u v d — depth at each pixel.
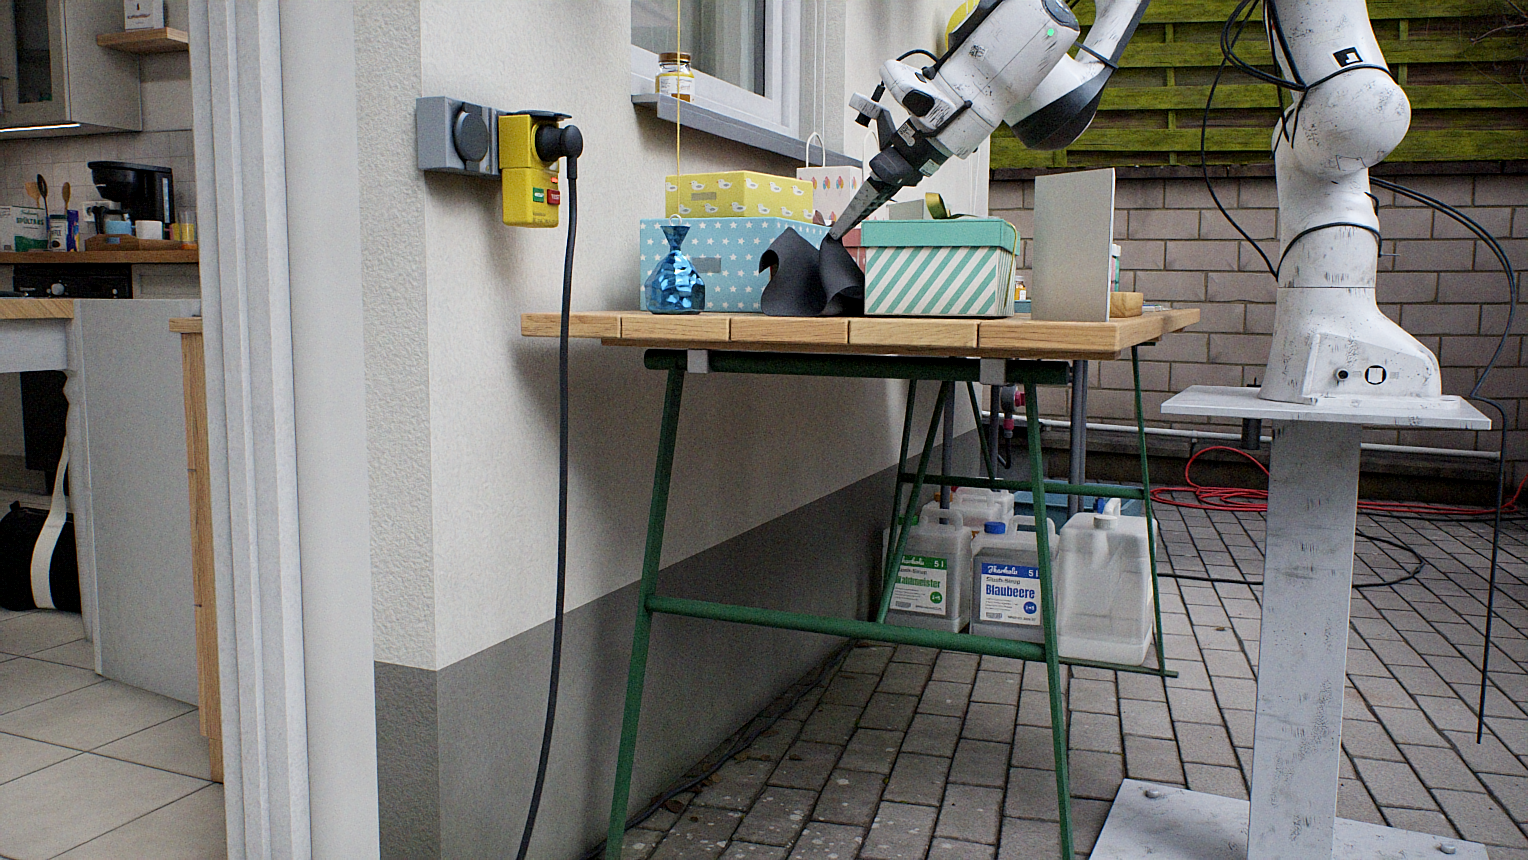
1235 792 1.857
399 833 1.355
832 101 2.452
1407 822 1.755
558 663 1.318
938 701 2.259
